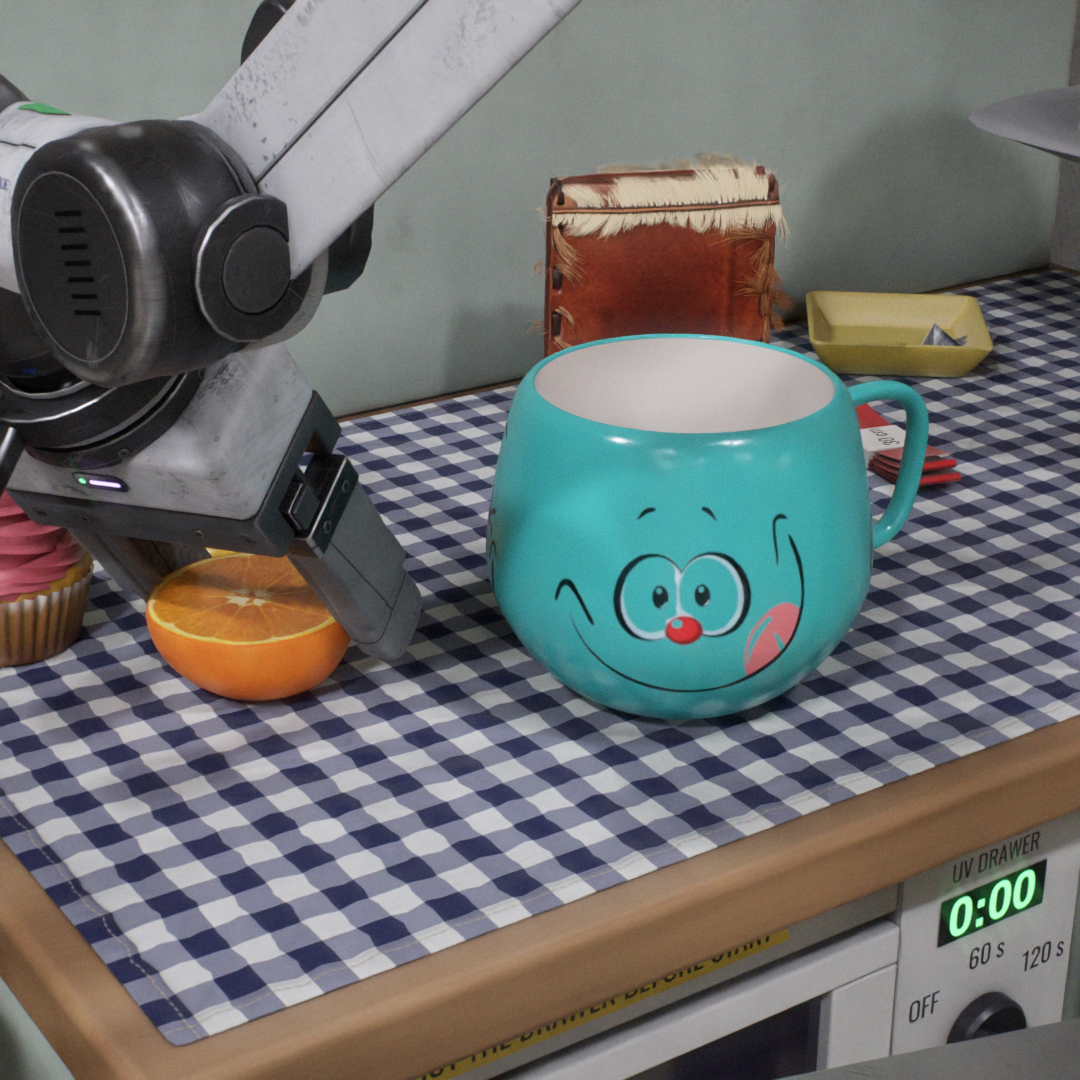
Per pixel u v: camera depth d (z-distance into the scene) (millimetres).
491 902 583
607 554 625
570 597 635
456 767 652
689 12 983
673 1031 635
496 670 714
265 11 487
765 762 656
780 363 694
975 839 655
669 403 717
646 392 714
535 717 682
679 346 708
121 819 623
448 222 946
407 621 690
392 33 420
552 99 956
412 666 716
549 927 573
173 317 450
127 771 649
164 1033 528
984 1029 715
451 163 937
